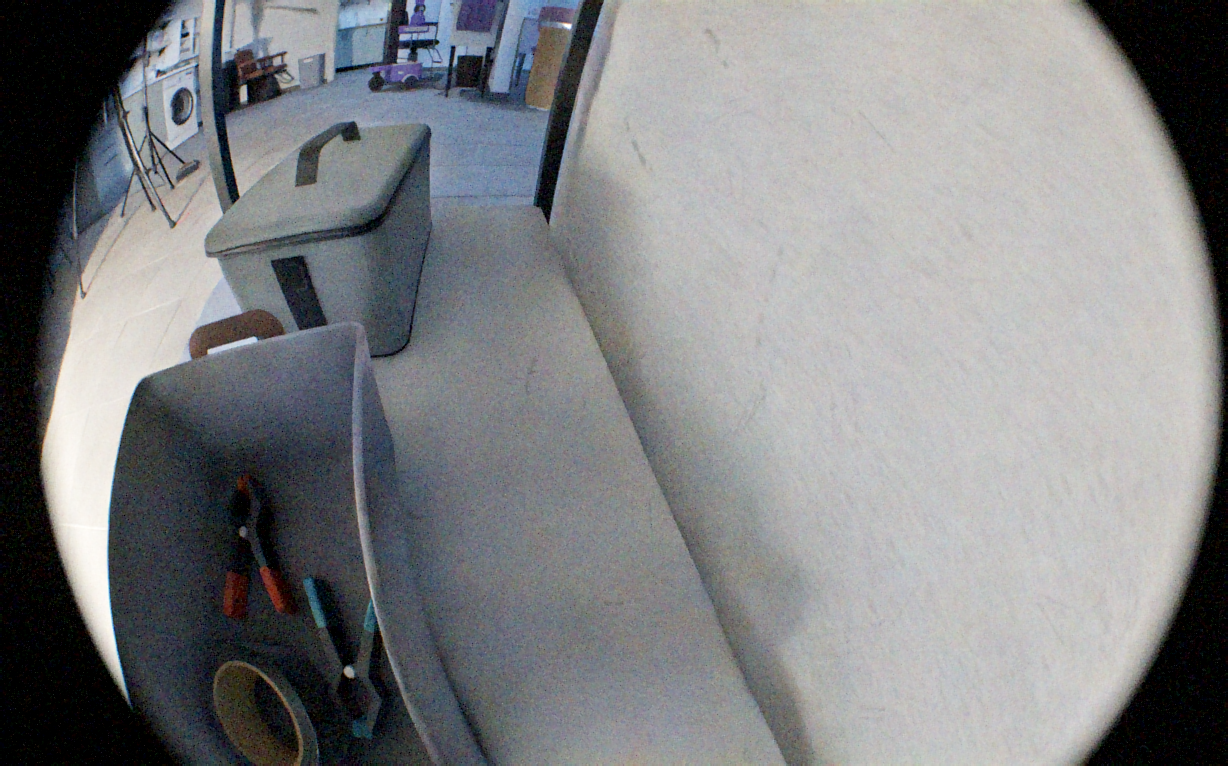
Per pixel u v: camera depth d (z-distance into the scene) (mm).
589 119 446
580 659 192
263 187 165
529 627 197
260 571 124
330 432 209
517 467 270
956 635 104
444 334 327
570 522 255
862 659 160
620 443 313
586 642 201
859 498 176
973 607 99
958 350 118
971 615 99
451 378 300
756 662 264
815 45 133
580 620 210
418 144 275
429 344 314
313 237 166
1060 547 61
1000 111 62
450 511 230
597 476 286
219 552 120
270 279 170
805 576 215
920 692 112
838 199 162
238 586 110
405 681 80
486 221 478
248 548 135
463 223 460
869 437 169
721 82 213
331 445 215
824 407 197
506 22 1432
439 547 211
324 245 178
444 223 448
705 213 268
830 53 128
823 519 201
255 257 150
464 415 282
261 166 757
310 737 63
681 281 314
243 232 132
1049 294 71
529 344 353
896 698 127
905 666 129
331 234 172
